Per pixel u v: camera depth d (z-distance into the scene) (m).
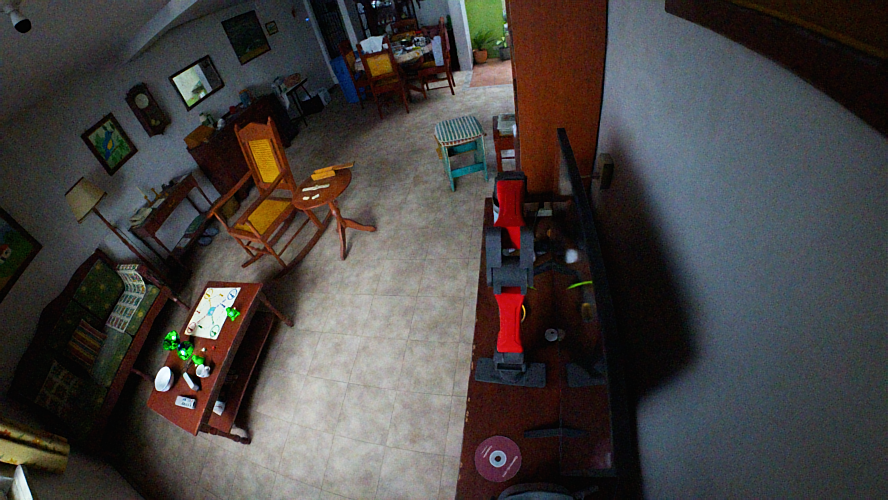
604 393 0.333
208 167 2.964
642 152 0.685
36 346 1.111
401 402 1.485
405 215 2.452
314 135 4.132
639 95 0.647
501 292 0.603
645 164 0.676
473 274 1.942
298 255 2.314
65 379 1.202
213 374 1.269
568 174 0.594
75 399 1.211
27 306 1.104
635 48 0.606
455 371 1.549
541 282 0.994
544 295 0.960
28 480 0.435
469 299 1.826
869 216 0.121
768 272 0.274
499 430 0.721
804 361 0.196
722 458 0.308
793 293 0.227
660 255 0.623
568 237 0.631
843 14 0.094
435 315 1.798
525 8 0.754
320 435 1.418
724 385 0.349
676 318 0.538
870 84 0.087
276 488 1.233
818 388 0.168
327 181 1.987
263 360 1.788
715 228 0.401
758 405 0.261
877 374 0.103
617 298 0.944
